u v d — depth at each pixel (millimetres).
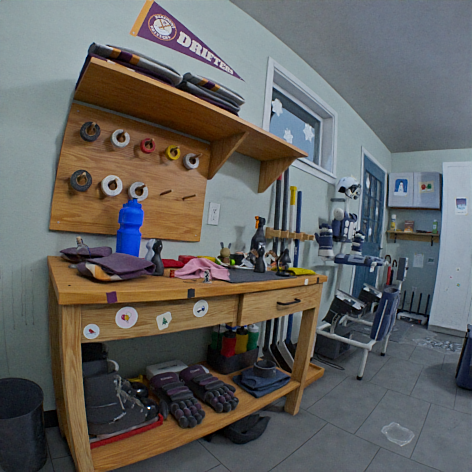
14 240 764
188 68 1190
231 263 1259
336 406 1256
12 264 760
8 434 511
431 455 760
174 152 1118
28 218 795
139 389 822
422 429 955
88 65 639
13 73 689
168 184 1154
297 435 1019
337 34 1483
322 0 1207
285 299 1011
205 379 1024
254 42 1486
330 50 1674
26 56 707
